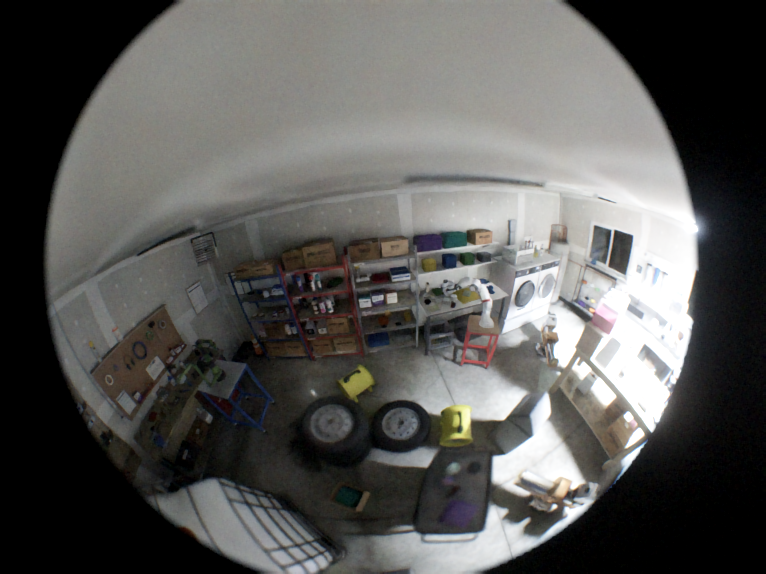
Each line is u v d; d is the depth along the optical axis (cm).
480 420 149.3
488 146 37.7
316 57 8.4
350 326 297.3
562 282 282.3
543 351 198.1
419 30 5.8
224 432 136.5
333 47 7.6
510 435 95.1
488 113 19.1
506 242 296.4
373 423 163.1
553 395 129.5
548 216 283.8
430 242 257.8
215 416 145.2
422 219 273.8
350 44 7.5
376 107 19.9
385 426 159.2
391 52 8.8
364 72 11.7
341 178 89.7
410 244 285.6
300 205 254.2
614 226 134.4
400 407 180.0
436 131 30.3
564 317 250.7
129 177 8.9
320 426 128.1
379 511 67.3
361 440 118.1
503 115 18.5
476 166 72.9
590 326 96.2
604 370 62.5
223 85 7.5
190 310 204.0
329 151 38.9
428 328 258.8
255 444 134.2
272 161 35.7
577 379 113.4
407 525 47.0
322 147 34.8
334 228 269.6
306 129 23.8
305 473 109.7
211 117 11.1
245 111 13.2
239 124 15.4
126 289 87.8
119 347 56.6
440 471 68.4
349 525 50.2
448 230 282.1
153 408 67.5
